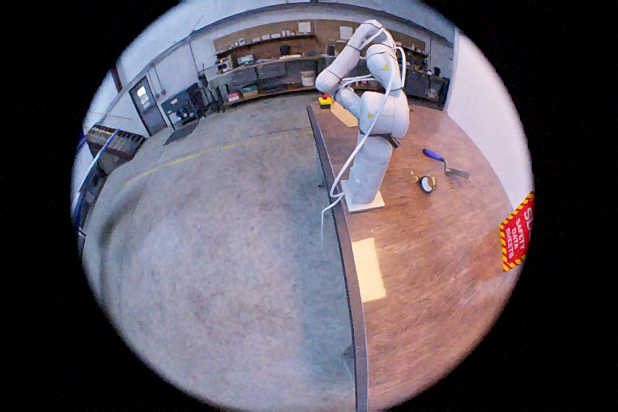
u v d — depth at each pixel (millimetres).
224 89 3243
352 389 515
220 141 2402
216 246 1399
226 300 1102
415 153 651
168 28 1128
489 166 571
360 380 200
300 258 1294
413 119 841
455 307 258
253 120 2655
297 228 1450
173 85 2635
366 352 264
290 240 1391
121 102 2021
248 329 955
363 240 460
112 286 911
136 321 728
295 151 2029
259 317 1021
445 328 227
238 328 955
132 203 1906
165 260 1306
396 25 1703
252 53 2556
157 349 584
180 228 1536
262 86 3382
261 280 1206
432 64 2388
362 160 385
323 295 1103
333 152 681
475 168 571
